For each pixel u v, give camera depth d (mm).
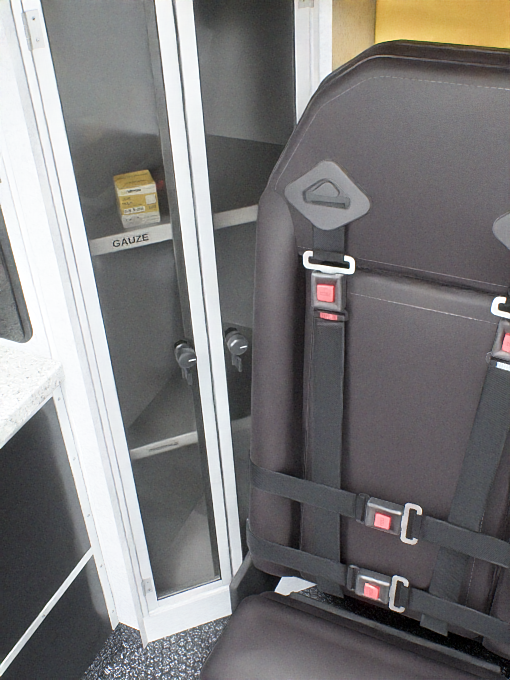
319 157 1085
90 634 1770
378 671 1283
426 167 1024
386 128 1027
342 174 1067
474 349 1121
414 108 1005
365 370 1210
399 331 1159
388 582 1315
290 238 1154
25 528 1458
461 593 1318
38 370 1398
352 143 1054
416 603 1316
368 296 1161
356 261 1136
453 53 1015
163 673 1859
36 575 1524
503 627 1259
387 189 1058
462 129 988
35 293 1346
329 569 1367
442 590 1286
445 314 1121
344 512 1299
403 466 1252
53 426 1468
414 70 994
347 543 1371
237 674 1311
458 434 1188
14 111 1141
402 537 1268
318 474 1296
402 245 1089
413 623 1931
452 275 1083
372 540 1343
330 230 1113
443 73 981
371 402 1228
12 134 1167
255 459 1339
